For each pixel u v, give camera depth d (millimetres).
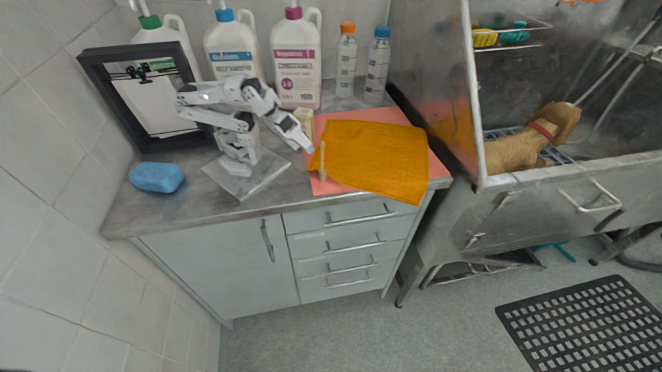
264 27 819
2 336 333
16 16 418
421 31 686
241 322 1242
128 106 598
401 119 777
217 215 540
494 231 755
